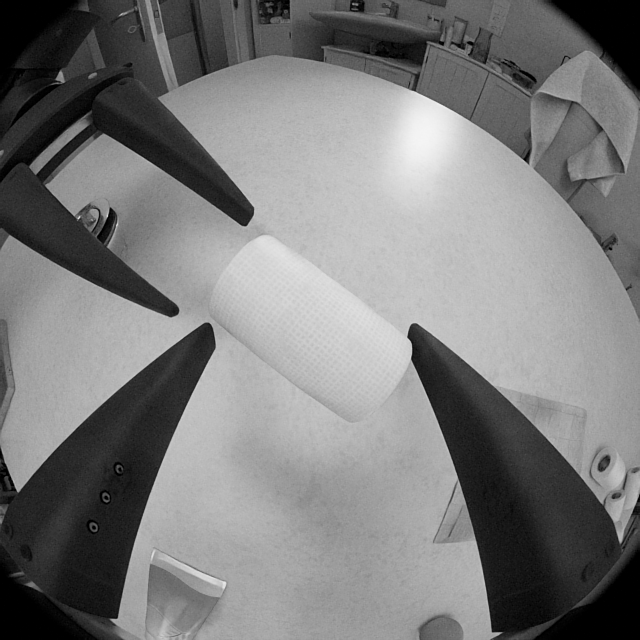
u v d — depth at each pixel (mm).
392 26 477
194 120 300
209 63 1688
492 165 276
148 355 180
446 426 70
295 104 306
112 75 56
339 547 136
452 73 611
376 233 218
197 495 147
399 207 230
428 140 281
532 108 288
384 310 195
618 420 147
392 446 163
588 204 585
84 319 189
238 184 239
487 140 306
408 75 768
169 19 808
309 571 128
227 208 102
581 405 163
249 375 178
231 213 104
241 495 149
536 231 236
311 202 229
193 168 88
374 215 226
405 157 261
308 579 125
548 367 179
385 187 239
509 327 192
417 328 104
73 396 164
